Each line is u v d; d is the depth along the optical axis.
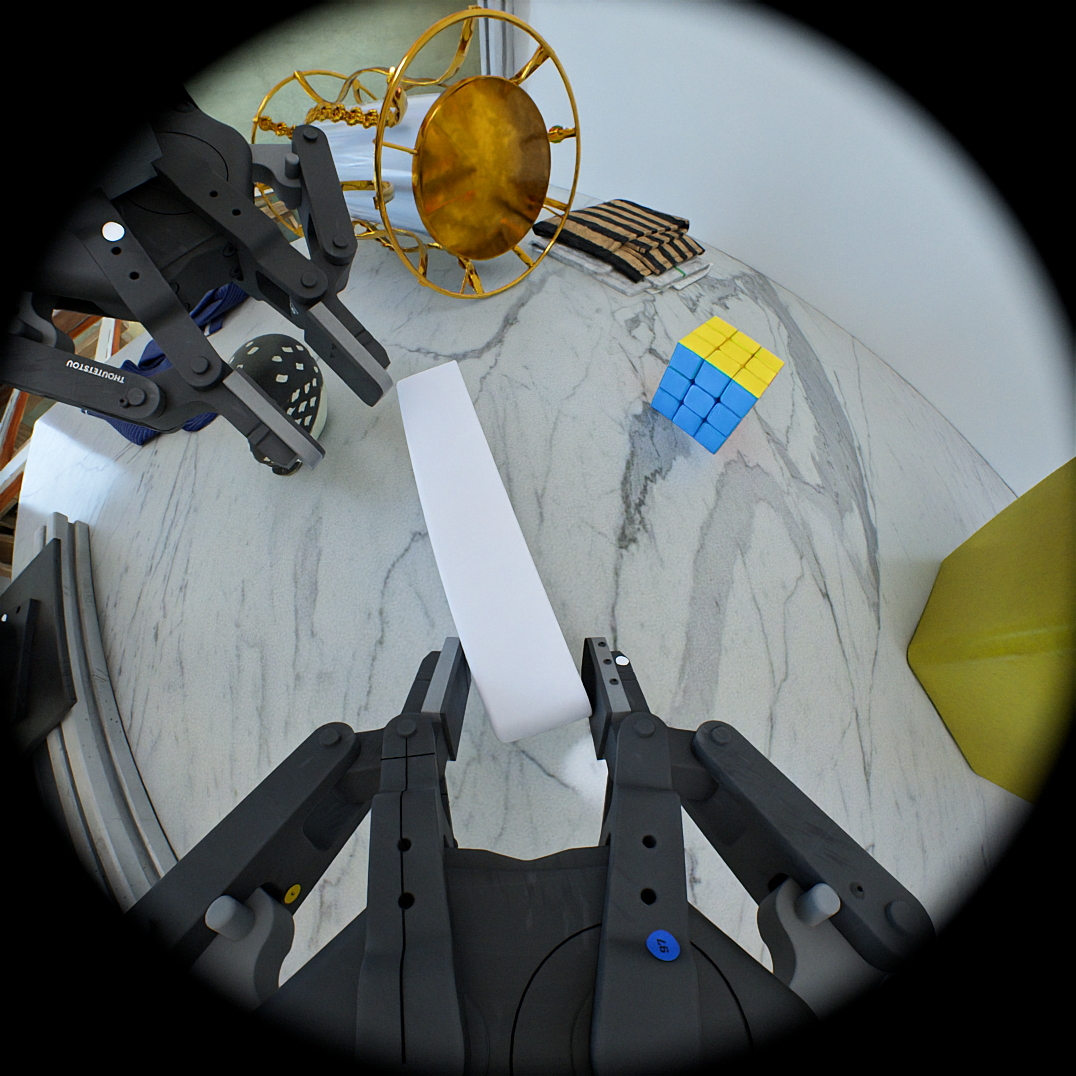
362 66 0.975
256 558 0.163
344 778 0.059
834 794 0.121
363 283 0.279
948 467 0.224
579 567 0.170
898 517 0.193
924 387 0.261
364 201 0.199
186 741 0.117
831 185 0.207
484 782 0.128
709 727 0.069
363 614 0.155
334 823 0.056
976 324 0.182
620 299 0.271
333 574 0.162
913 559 0.179
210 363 0.064
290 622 0.150
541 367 0.226
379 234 0.220
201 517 0.171
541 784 0.128
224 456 0.190
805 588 0.169
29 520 0.158
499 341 0.237
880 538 0.185
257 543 0.166
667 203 0.351
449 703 0.081
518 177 0.189
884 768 0.124
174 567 0.156
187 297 0.063
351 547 0.169
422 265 0.203
